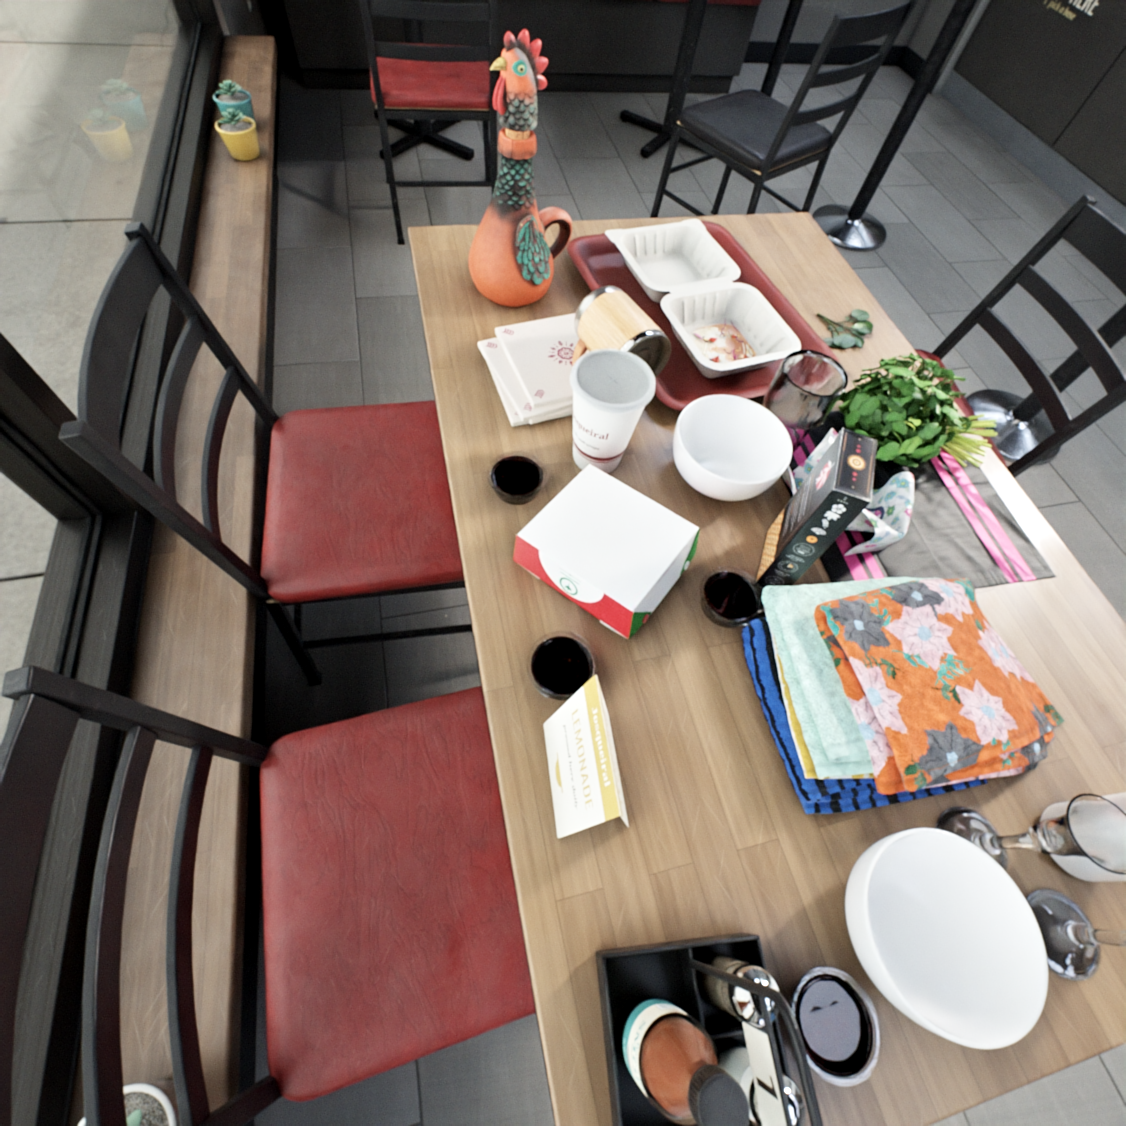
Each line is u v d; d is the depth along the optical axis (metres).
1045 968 0.428
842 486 0.502
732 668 0.601
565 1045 0.430
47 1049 0.580
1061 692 0.625
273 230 2.046
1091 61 2.672
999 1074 0.448
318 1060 0.622
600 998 0.445
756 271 0.944
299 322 1.877
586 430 0.647
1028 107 2.959
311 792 0.752
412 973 0.664
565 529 0.607
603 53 2.796
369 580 0.928
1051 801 0.562
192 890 0.607
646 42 2.799
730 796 0.535
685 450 0.660
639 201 2.473
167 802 0.739
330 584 0.917
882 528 0.633
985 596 0.680
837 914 0.493
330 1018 0.638
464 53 1.709
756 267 0.950
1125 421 2.033
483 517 0.667
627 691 0.577
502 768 0.527
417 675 1.315
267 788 0.756
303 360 1.791
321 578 0.918
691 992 0.437
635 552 0.593
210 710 0.802
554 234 0.978
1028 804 0.558
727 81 3.082
